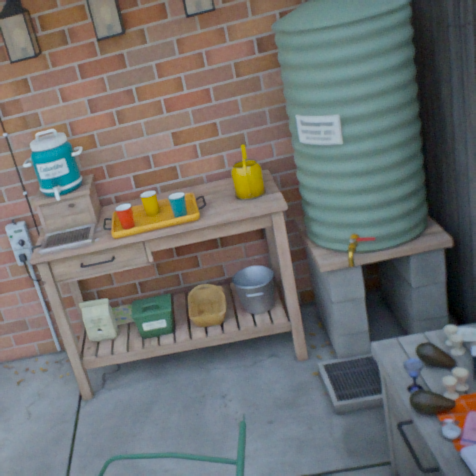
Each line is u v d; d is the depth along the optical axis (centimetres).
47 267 287.8
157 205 294.1
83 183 307.3
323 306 303.9
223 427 273.7
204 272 340.4
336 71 239.5
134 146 315.0
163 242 282.0
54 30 295.0
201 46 294.9
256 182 281.1
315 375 289.3
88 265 283.4
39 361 359.9
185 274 341.4
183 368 319.5
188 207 292.4
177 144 313.6
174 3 288.0
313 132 255.2
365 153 249.1
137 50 296.9
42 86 305.4
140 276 343.1
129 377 324.1
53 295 293.3
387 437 245.8
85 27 293.9
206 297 324.3
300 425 263.3
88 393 314.1
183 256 337.3
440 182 287.3
